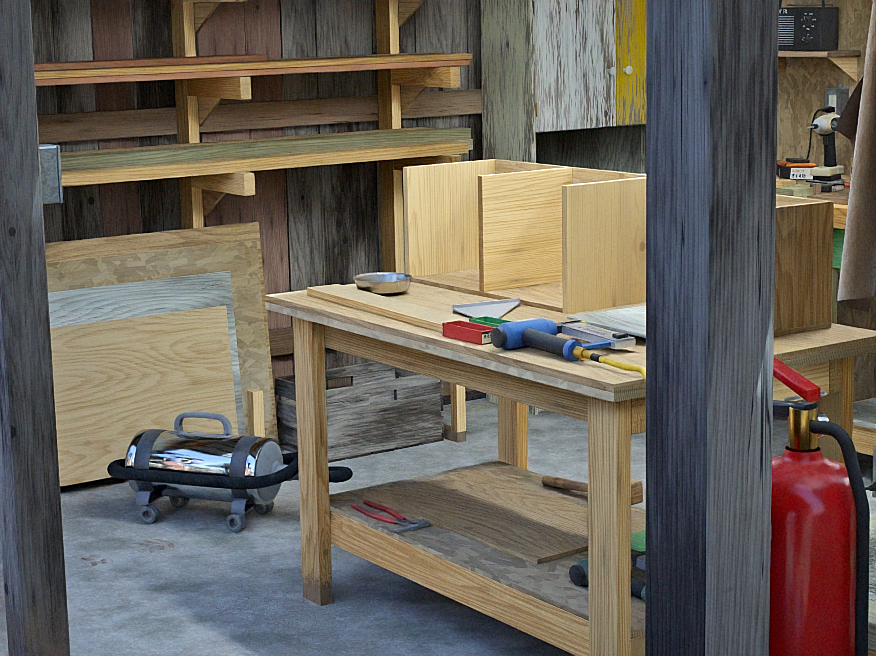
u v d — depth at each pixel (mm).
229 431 5220
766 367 1887
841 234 5479
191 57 5635
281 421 6117
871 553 2556
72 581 4759
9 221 3472
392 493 4558
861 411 5570
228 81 5524
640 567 3913
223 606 4540
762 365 1883
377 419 6000
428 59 5954
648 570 1955
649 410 1921
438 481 4662
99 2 5682
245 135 6055
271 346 6187
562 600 3767
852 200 3595
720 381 1850
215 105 5699
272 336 6184
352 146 5919
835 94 6181
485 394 6906
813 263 3833
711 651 1900
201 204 5850
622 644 3554
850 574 1979
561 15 6340
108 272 5654
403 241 6338
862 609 1970
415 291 4474
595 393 3423
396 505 4450
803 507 1955
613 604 3538
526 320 3735
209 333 5839
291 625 4392
